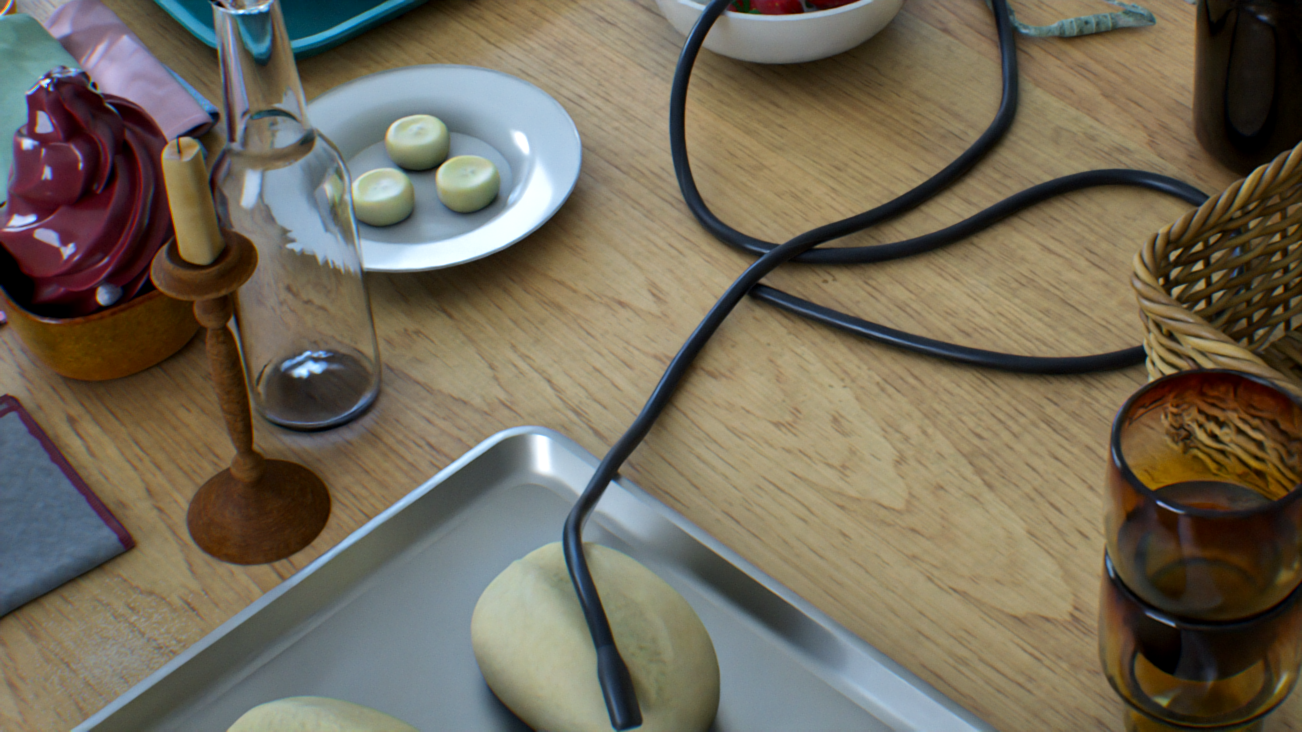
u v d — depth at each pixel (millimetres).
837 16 1268
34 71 1287
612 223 1237
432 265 1188
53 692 1026
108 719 993
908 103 1301
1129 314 1182
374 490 1109
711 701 992
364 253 1197
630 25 1354
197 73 1332
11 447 1124
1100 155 1267
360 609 1056
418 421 1140
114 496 1108
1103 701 1015
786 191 1252
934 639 1041
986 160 1266
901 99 1303
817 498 1101
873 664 1011
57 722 1014
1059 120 1288
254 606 1036
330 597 1057
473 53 1339
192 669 1017
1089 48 1332
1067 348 1167
